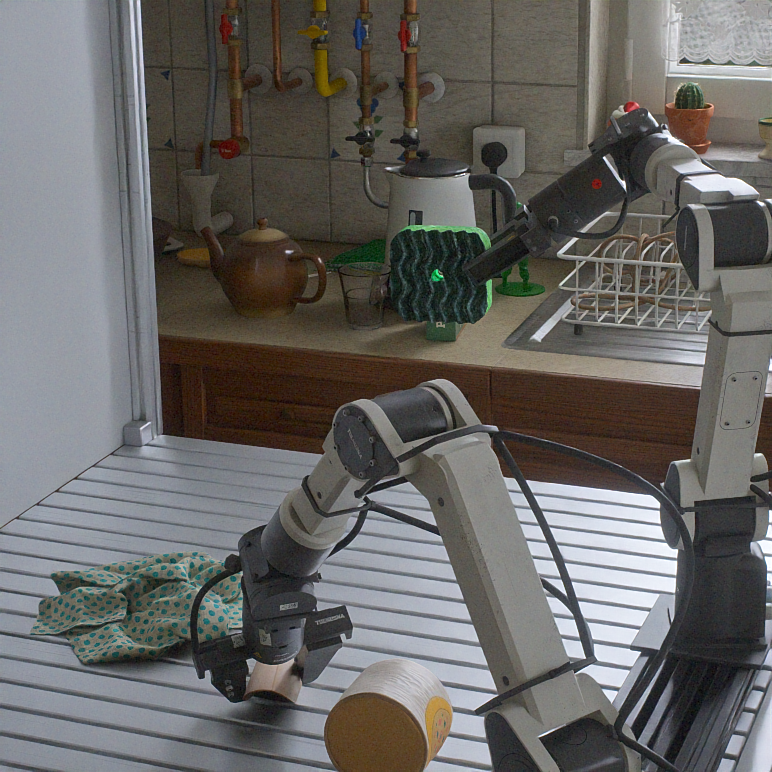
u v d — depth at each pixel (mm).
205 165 3279
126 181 2422
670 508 1418
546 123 3164
